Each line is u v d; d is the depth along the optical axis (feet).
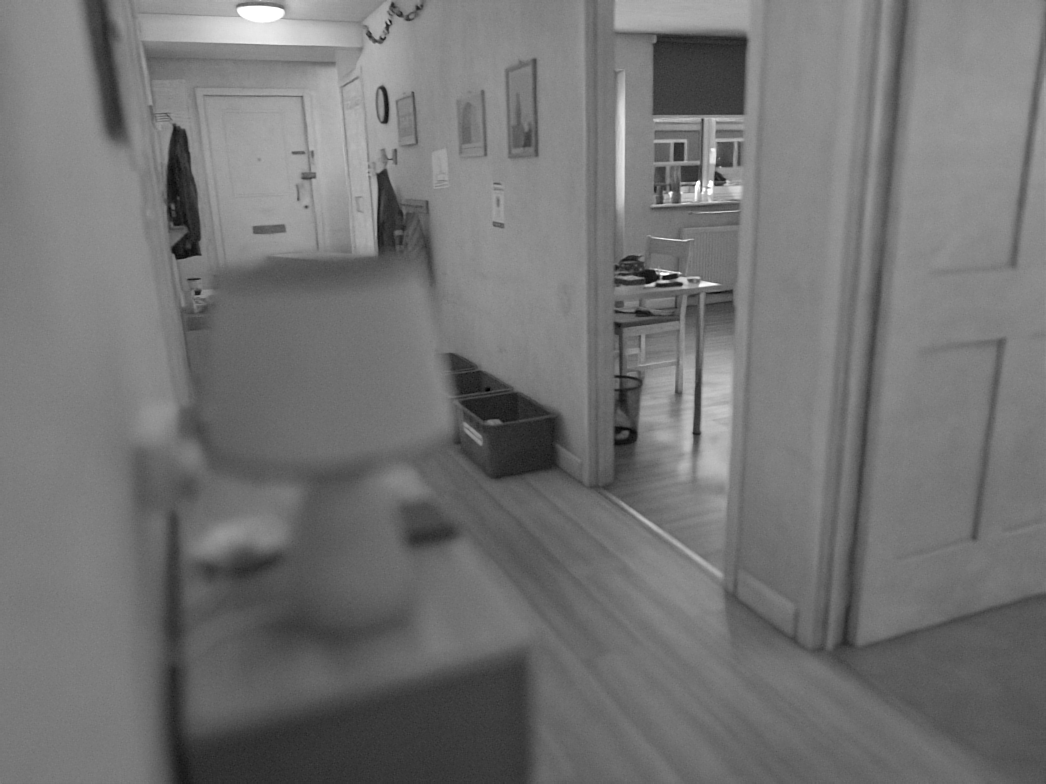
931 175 5.971
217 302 2.310
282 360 2.222
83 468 1.635
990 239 6.414
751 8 6.585
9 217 1.479
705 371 16.687
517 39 10.998
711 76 22.972
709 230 23.905
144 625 2.217
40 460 1.600
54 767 1.761
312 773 2.445
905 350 6.319
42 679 1.705
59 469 1.617
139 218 5.297
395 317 2.329
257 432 2.267
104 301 2.409
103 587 1.708
